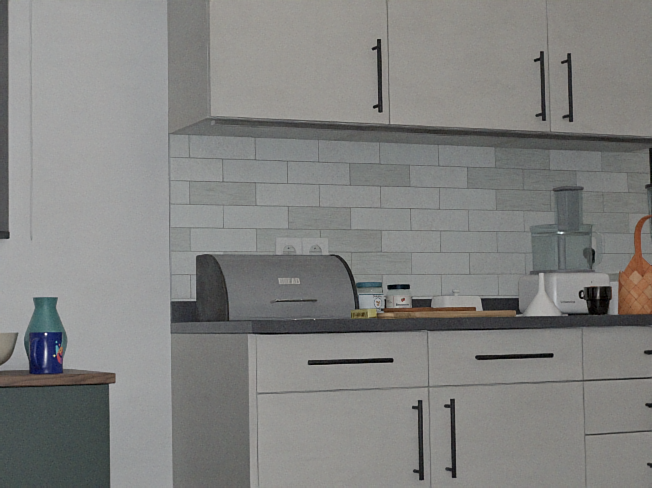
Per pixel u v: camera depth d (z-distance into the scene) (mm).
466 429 3695
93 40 3973
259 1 3803
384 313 3792
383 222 4301
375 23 3941
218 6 3755
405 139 4259
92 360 3917
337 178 4247
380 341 3610
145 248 3998
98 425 3457
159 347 3997
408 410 3630
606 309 3944
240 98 3764
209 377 3714
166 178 4036
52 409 3414
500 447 3733
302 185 4200
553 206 4551
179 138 4053
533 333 3795
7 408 3370
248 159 4138
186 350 3884
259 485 3454
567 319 3812
